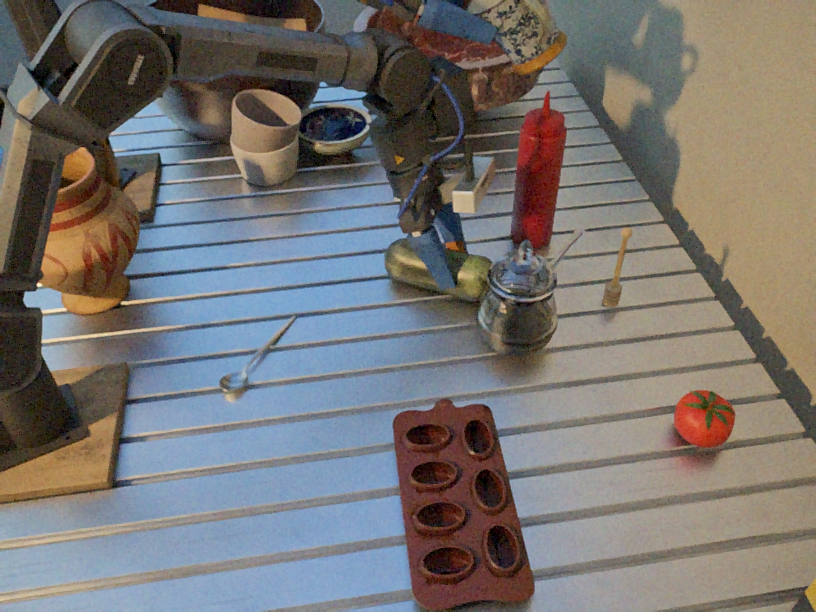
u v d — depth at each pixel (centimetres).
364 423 77.3
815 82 78.0
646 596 63.7
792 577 64.8
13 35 317.5
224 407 79.0
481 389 80.5
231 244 100.2
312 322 88.2
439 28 79.7
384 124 79.2
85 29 56.6
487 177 82.7
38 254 62.6
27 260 62.2
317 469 73.3
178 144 117.4
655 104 112.7
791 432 76.1
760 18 85.6
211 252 97.8
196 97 107.0
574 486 71.6
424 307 89.9
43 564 66.3
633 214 103.0
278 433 76.5
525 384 81.0
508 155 114.1
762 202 89.6
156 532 68.5
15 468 71.9
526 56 83.9
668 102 108.8
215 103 107.5
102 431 75.1
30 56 91.3
